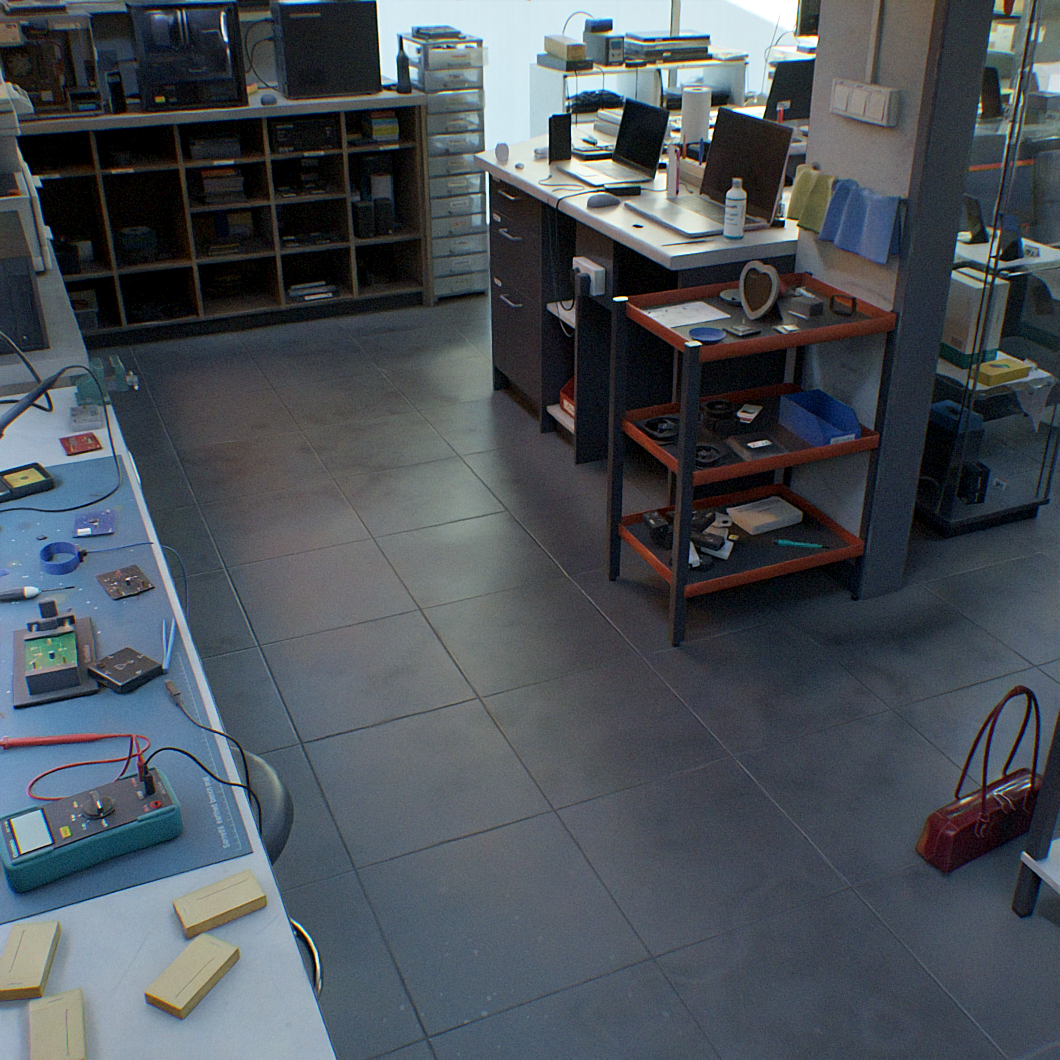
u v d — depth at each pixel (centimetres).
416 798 271.2
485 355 517.6
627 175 405.1
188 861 127.3
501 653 321.1
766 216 350.0
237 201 522.4
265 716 297.7
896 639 325.8
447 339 535.4
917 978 226.5
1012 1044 213.7
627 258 394.9
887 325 302.9
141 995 112.4
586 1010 220.6
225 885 122.5
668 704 301.1
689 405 290.1
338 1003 222.3
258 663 317.6
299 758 283.6
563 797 271.2
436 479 412.7
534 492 403.7
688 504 303.2
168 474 417.3
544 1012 220.3
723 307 319.4
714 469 300.8
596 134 474.2
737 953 232.0
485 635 328.6
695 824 263.3
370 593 348.0
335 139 527.8
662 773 278.2
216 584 352.9
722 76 628.4
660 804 269.0
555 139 427.9
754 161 354.6
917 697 303.1
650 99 599.8
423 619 335.8
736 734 290.5
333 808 268.4
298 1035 108.5
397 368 504.7
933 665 315.2
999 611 337.8
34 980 112.1
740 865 252.4
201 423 455.6
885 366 311.1
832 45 309.6
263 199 528.1
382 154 571.3
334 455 430.1
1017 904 239.1
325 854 255.9
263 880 125.1
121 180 541.1
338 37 513.2
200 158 513.3
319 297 556.0
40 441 221.8
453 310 570.5
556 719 296.0
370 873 251.0
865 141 305.1
